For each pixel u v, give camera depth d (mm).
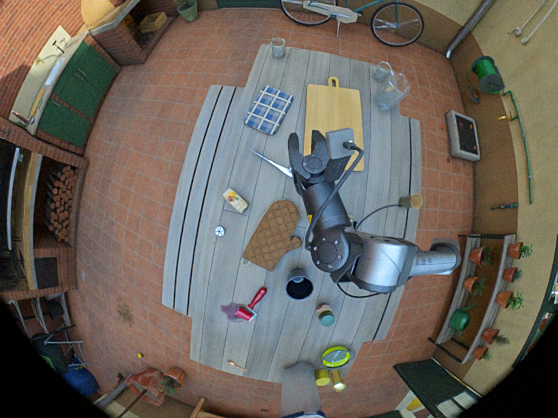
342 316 570
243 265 641
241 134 818
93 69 1475
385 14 1829
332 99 841
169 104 1742
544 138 517
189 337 1036
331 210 274
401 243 187
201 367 901
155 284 1201
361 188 739
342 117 813
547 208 393
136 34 2140
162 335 1007
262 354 508
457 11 1273
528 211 601
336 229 247
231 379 864
